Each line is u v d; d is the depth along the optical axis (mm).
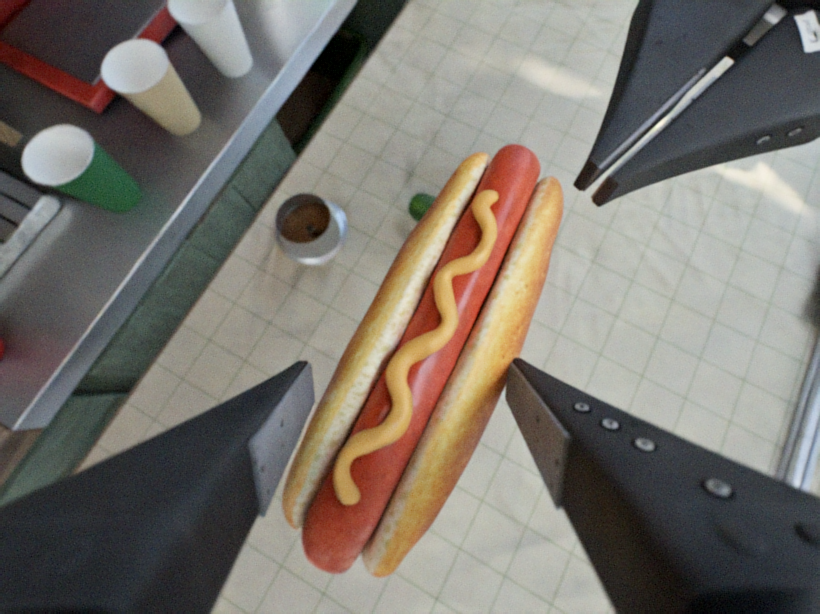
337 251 482
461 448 106
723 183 517
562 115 545
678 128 107
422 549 412
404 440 99
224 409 85
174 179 509
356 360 110
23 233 474
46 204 482
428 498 98
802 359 459
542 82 559
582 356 461
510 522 418
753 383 452
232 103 538
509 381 116
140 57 468
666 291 481
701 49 109
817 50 104
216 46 491
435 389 106
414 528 96
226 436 74
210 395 453
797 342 464
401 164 527
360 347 112
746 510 54
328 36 607
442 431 100
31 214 473
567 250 495
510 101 552
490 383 110
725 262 490
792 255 491
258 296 482
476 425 110
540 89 556
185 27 467
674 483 60
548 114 546
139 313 535
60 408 502
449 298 107
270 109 565
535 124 542
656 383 453
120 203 478
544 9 593
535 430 93
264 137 600
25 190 480
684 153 107
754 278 484
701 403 447
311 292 483
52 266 480
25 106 539
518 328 116
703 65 110
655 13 113
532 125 541
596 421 79
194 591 55
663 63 111
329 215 505
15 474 482
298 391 103
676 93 110
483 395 109
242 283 486
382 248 497
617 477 62
